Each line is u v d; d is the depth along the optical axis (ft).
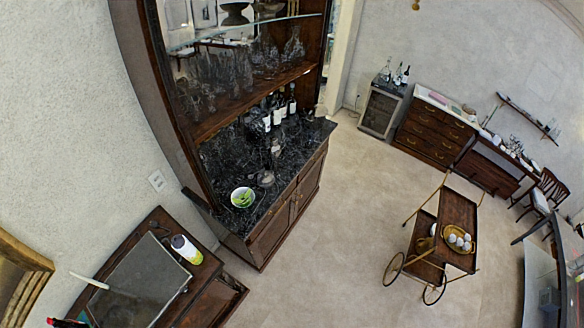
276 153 3.429
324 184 7.507
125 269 2.078
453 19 5.116
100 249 2.089
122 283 1.940
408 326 4.361
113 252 2.349
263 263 5.109
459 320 4.247
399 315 4.603
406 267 4.659
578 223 4.105
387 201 7.194
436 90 7.598
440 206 4.327
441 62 6.647
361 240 6.162
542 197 5.678
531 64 3.899
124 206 2.379
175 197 3.379
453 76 6.699
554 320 2.401
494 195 7.624
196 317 2.831
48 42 0.642
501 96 5.386
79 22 0.840
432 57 6.749
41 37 0.539
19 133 0.685
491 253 5.722
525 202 7.230
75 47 0.953
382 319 4.558
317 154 4.880
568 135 3.810
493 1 3.504
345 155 8.578
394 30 6.892
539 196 5.707
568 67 2.471
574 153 3.799
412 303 4.813
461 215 4.258
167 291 2.035
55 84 0.929
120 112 1.832
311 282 5.251
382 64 8.298
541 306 3.017
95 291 1.833
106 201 2.051
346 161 8.353
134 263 2.168
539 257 4.553
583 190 3.771
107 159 1.895
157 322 1.809
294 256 5.722
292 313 4.658
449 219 4.174
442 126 7.186
